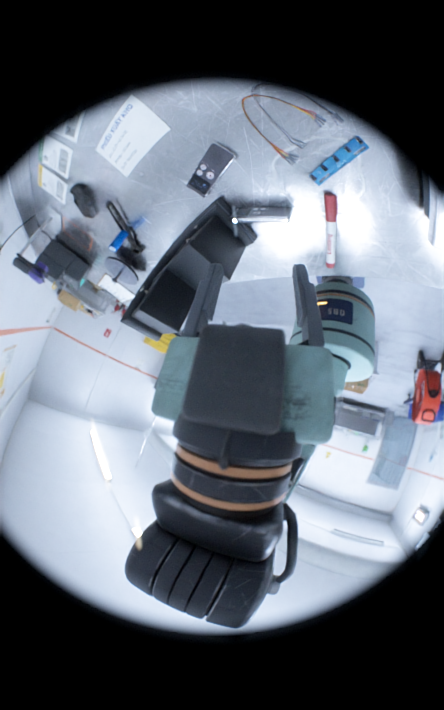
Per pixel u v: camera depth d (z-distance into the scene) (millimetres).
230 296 1958
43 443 1510
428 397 713
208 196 199
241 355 52
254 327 55
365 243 150
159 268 355
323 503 3034
